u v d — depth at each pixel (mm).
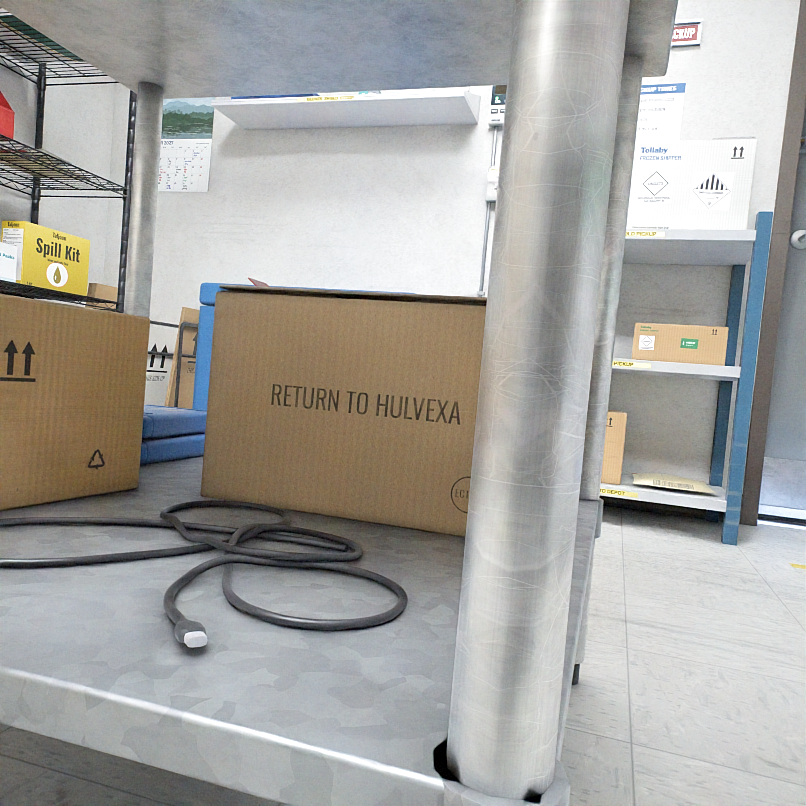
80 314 631
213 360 698
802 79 2219
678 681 964
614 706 869
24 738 691
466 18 826
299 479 671
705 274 2319
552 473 233
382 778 249
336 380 659
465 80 992
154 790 625
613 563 1599
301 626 370
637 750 767
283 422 676
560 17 227
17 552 468
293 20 867
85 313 636
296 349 671
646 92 2367
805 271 2380
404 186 2632
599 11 227
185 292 2930
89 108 2899
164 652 329
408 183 2627
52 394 611
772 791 714
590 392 902
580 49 227
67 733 291
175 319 2947
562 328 230
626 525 2082
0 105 2015
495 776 237
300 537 546
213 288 2136
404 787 246
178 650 332
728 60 2293
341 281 2715
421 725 281
